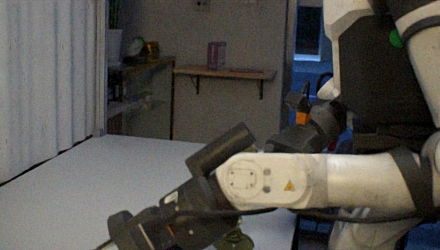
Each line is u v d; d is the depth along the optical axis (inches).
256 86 127.35
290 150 45.15
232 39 127.39
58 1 65.00
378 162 27.00
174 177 59.68
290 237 45.44
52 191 54.15
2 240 43.06
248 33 126.15
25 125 59.83
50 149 64.84
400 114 34.94
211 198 28.18
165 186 56.72
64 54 66.95
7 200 51.40
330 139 46.29
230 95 129.40
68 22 66.92
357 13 33.08
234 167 27.41
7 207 49.72
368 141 36.57
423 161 26.69
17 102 57.63
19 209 49.36
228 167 27.48
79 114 72.57
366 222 26.66
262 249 43.06
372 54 33.82
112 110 96.02
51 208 49.84
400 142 36.05
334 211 107.66
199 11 128.67
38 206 50.21
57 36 65.35
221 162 29.50
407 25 27.31
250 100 128.21
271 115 127.31
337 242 37.89
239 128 29.24
